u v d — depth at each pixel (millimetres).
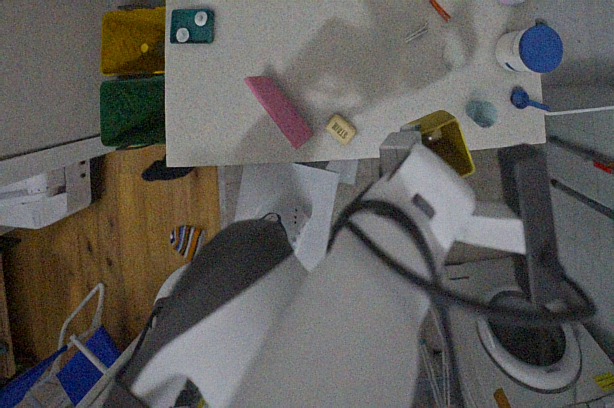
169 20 597
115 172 1435
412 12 599
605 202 959
